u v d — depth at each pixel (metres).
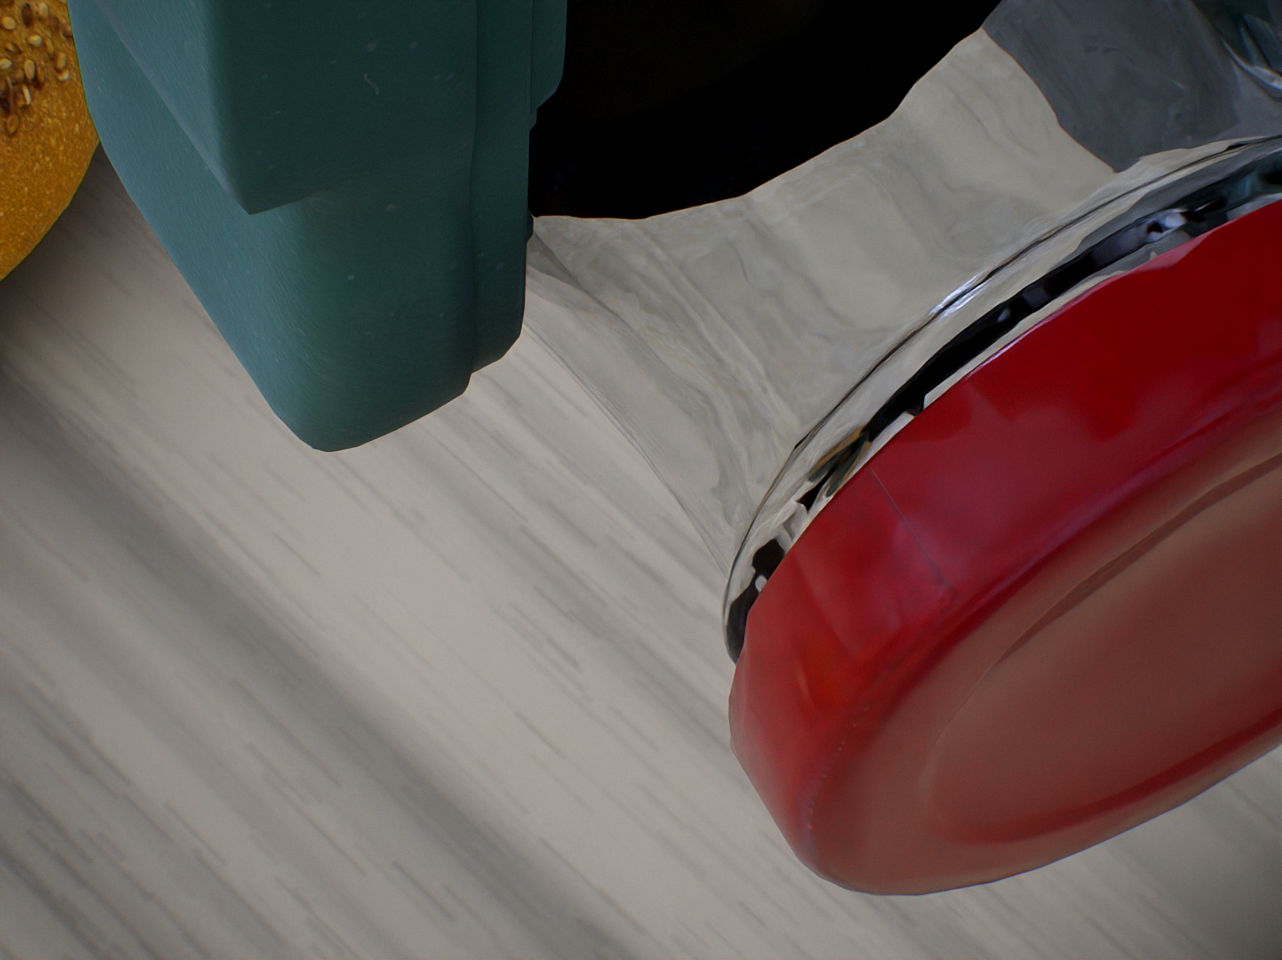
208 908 0.288
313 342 0.142
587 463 0.322
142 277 0.324
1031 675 0.138
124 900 0.287
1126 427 0.125
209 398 0.318
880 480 0.130
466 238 0.138
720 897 0.298
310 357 0.143
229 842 0.292
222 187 0.142
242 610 0.305
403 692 0.304
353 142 0.127
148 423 0.315
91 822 0.291
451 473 0.318
